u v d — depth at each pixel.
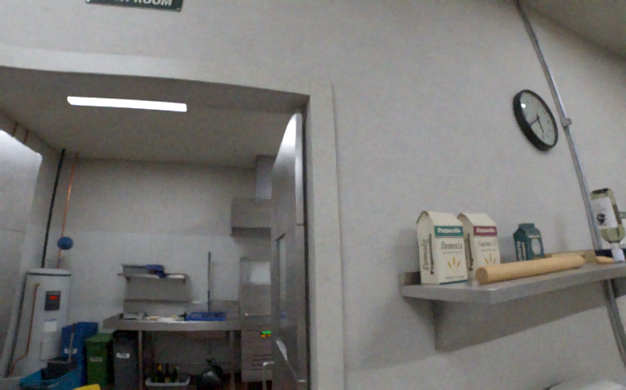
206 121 3.038
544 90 1.269
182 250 3.930
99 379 2.778
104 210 3.725
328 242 0.686
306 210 0.763
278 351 0.935
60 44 0.616
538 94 1.232
